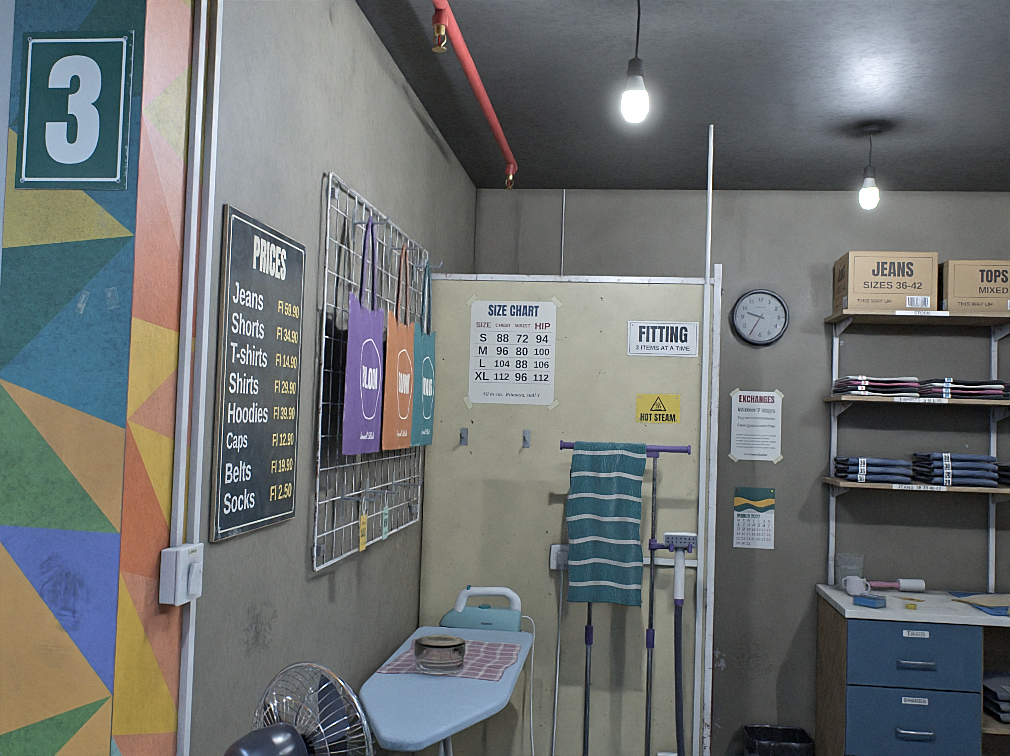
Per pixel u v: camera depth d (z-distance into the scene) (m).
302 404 2.152
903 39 2.597
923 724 3.628
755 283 4.326
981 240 4.223
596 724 3.371
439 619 3.450
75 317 1.407
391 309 2.940
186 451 1.585
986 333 4.204
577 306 3.441
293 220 2.062
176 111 1.517
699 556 3.342
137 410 1.422
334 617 2.440
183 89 1.539
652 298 3.412
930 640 3.638
